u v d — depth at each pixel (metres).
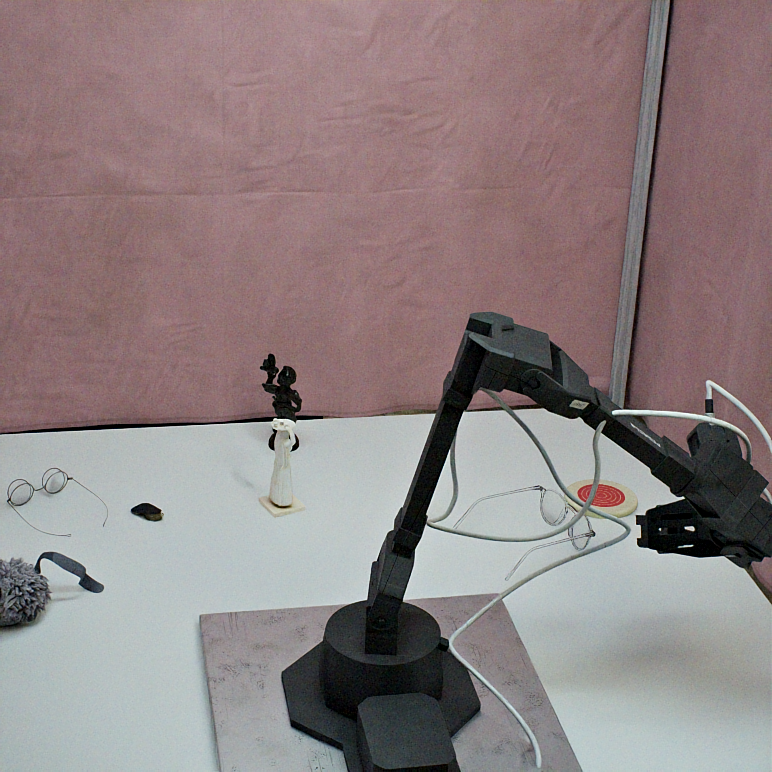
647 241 2.225
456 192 2.162
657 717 1.617
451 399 1.433
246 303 2.175
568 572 1.884
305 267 2.171
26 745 1.534
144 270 2.125
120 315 2.150
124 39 1.987
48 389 2.173
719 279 1.987
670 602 1.829
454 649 1.561
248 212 2.118
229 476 2.084
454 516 2.004
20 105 1.996
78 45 1.981
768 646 1.750
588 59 2.117
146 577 1.836
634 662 1.710
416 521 1.494
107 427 2.363
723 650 1.739
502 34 2.075
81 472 2.078
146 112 2.032
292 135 2.085
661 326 2.203
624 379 2.310
